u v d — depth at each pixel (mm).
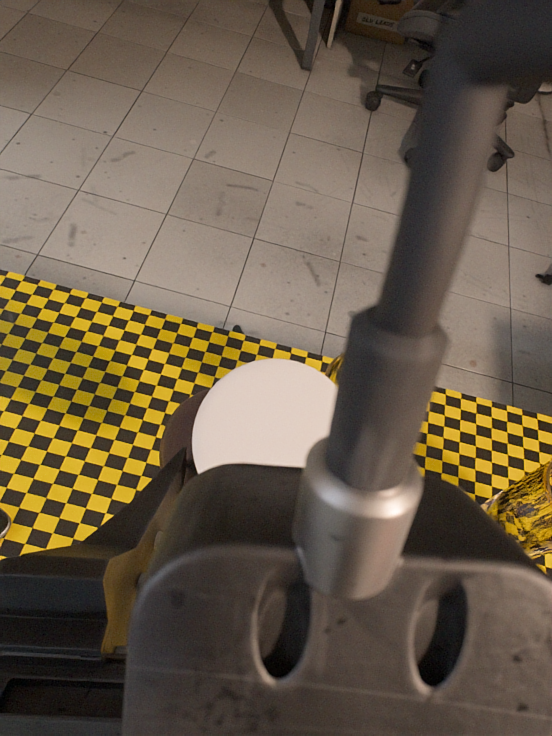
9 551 441
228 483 67
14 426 495
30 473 476
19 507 460
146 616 52
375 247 1823
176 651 52
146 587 52
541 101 2493
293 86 2233
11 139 1811
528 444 575
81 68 2066
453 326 1697
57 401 514
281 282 1676
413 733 55
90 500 472
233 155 1949
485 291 1800
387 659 54
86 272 1576
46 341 546
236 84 2175
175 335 574
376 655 54
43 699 130
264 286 1657
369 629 53
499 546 57
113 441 503
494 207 2037
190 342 573
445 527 60
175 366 555
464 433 569
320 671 54
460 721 55
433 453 551
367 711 54
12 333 544
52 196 1707
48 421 503
